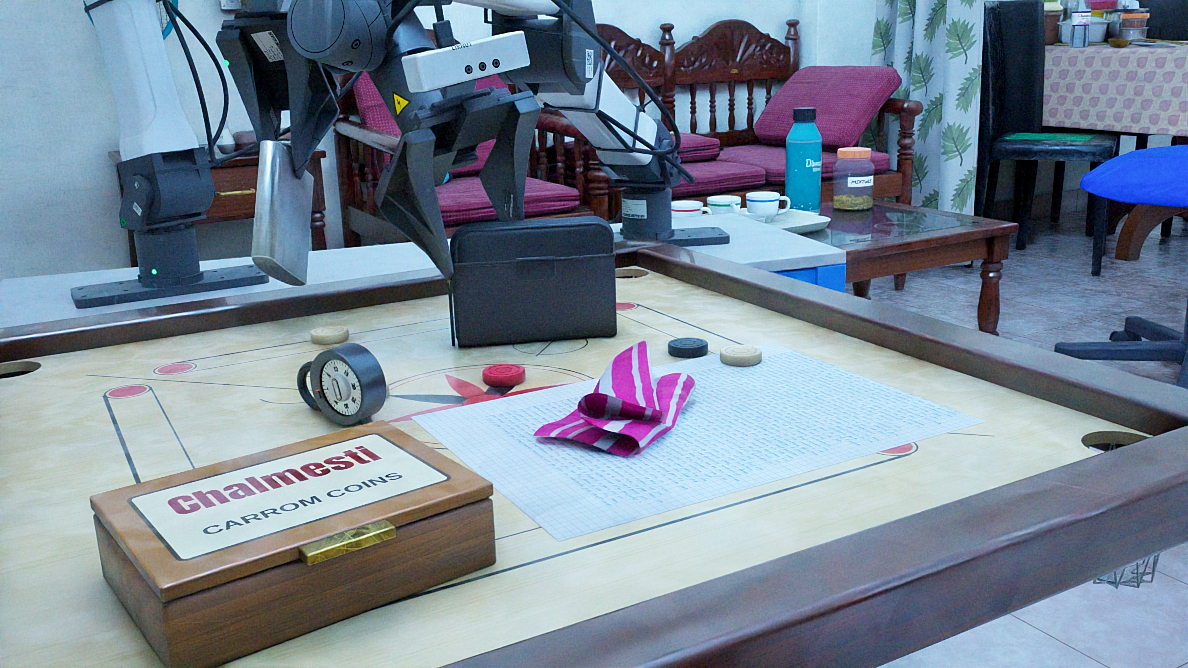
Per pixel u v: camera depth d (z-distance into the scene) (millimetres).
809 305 892
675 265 1061
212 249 3115
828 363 789
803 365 785
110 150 2926
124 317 908
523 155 842
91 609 480
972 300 3456
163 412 730
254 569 433
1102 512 507
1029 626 1612
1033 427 655
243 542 446
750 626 415
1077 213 4880
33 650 449
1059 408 685
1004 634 1594
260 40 891
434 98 815
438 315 957
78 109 2866
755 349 800
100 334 888
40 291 1206
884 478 589
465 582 493
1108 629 1598
